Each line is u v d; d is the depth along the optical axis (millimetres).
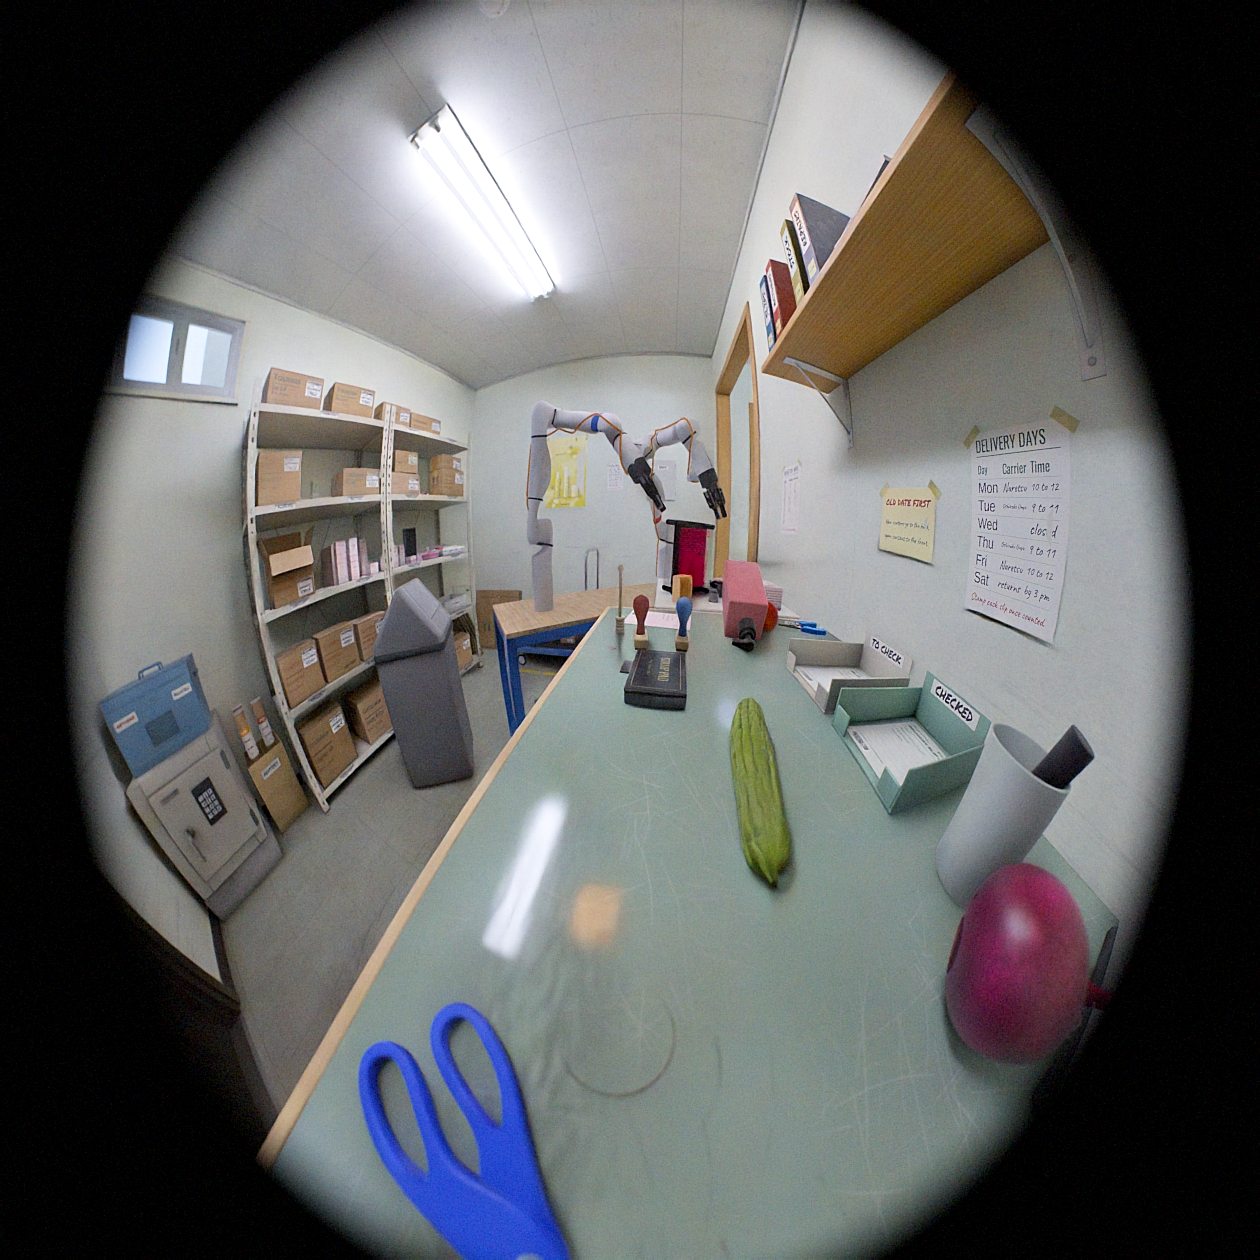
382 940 63
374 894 500
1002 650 102
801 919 97
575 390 2108
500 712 1735
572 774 216
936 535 217
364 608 1325
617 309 1354
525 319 1327
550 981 80
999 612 106
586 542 2500
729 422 1856
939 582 221
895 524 317
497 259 712
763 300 379
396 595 840
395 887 572
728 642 497
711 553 2376
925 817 113
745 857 135
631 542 2449
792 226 165
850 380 351
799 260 198
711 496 935
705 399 1997
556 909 117
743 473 2138
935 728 183
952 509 174
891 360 210
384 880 571
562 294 1145
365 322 609
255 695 436
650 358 1942
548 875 136
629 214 566
